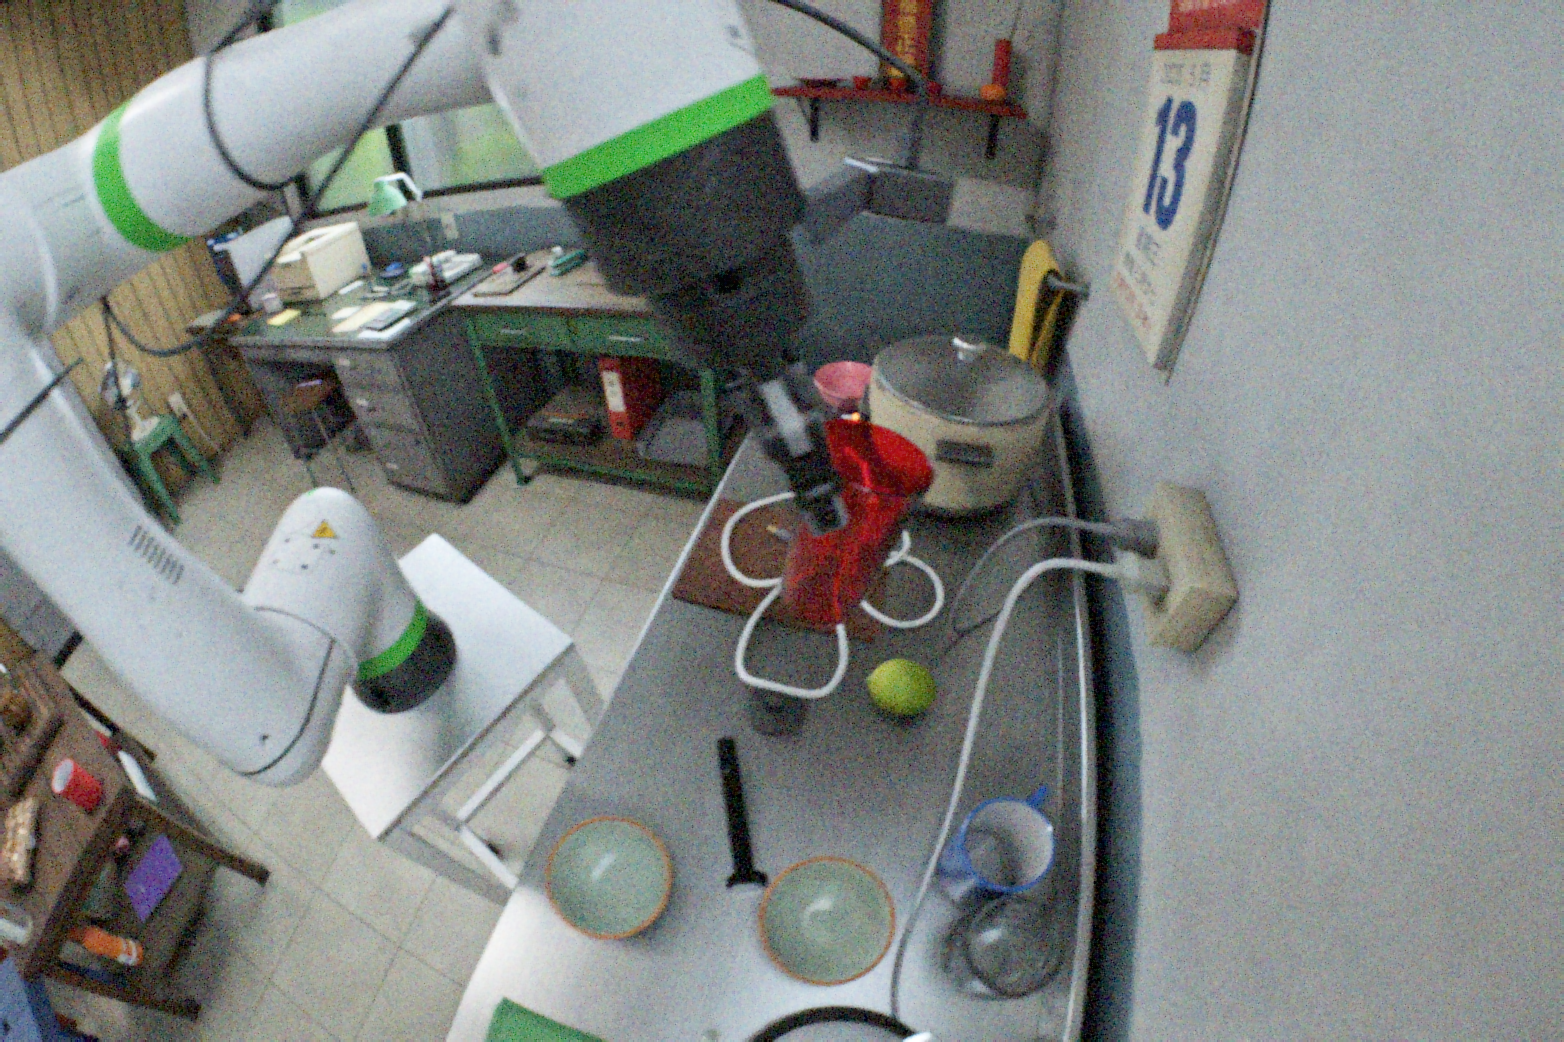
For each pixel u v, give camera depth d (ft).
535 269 5.645
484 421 6.759
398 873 3.550
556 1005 1.195
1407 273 0.569
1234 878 0.795
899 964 1.283
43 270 0.522
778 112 4.711
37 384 0.539
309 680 1.256
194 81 0.587
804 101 4.580
